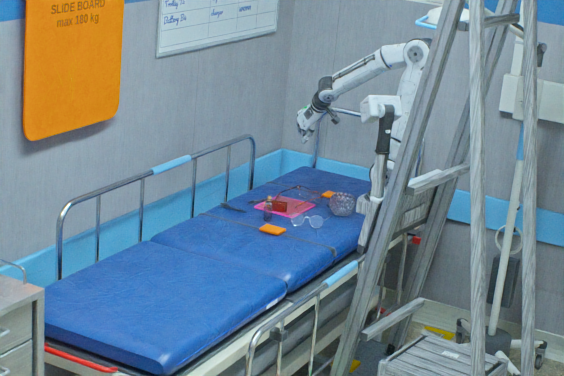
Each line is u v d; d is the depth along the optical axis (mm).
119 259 3399
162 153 3970
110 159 3670
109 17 3396
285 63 4726
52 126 3263
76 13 3236
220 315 3081
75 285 3169
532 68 3458
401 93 3559
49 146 3343
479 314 3295
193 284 3275
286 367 3609
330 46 4651
